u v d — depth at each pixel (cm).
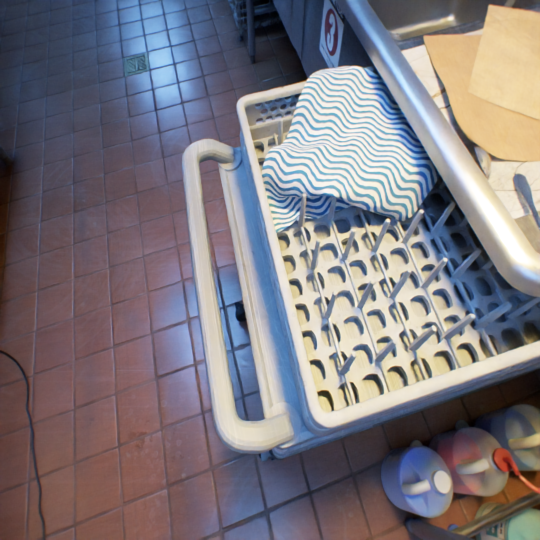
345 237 56.7
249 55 203.6
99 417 120.0
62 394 123.5
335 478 110.4
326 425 36.9
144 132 178.4
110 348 130.4
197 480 111.1
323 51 86.8
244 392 122.4
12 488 111.5
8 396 123.7
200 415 119.6
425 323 50.6
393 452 106.4
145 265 145.2
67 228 154.0
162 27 217.4
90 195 161.6
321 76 60.9
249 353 128.2
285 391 48.5
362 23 59.3
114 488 110.7
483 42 60.0
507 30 61.3
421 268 54.7
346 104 59.3
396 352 48.7
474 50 59.3
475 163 45.1
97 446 116.1
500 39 60.2
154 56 205.1
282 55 202.8
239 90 190.4
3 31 219.8
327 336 51.7
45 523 107.1
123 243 149.9
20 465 114.2
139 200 159.7
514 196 46.3
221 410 42.6
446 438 102.6
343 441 115.0
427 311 53.0
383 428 116.4
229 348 129.2
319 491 109.0
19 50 211.0
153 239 150.4
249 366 126.2
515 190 46.7
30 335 133.2
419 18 111.5
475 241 55.7
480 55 58.6
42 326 134.7
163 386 123.9
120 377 125.7
